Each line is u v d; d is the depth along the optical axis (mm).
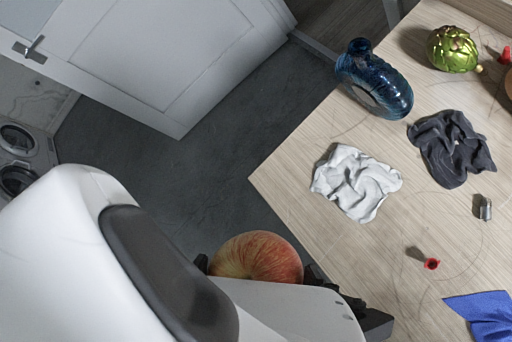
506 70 375
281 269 222
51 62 1150
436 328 349
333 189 472
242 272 235
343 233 448
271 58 1724
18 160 2146
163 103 1649
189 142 1871
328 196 467
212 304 52
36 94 2556
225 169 1682
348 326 124
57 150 2805
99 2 1072
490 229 346
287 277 223
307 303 144
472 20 416
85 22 1104
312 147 509
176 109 1709
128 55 1332
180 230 1732
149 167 2000
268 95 1666
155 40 1342
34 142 2546
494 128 371
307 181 499
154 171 1965
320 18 1628
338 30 1549
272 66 1705
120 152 2213
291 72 1630
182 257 59
